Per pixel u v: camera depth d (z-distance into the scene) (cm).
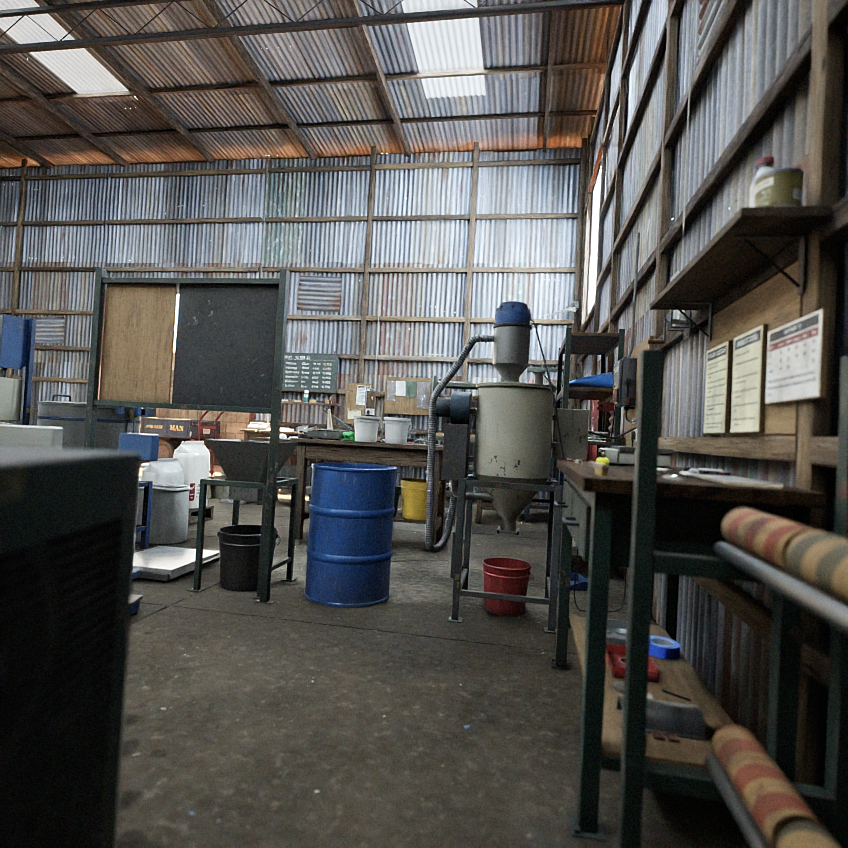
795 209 132.7
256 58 691.8
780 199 134.0
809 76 159.3
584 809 134.4
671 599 225.4
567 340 397.5
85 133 859.5
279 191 891.6
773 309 161.1
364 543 297.9
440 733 175.8
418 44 651.5
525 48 645.4
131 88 764.4
